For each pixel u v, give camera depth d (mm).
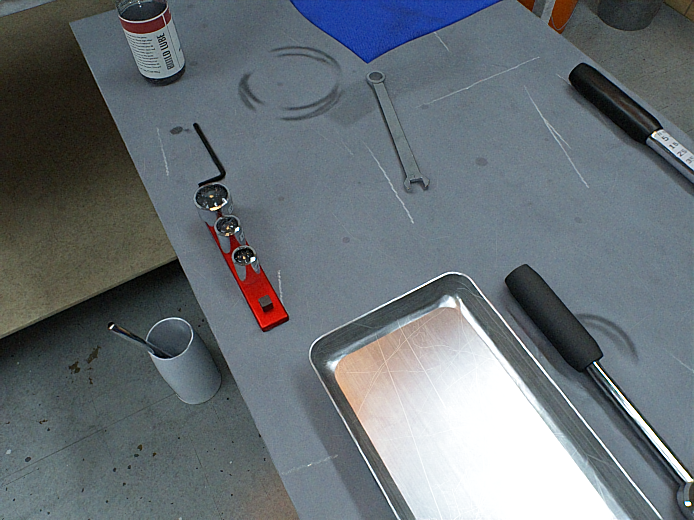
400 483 368
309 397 412
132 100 594
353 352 420
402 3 688
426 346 422
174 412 1280
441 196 517
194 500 1175
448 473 371
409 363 414
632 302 454
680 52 1993
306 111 582
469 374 409
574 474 370
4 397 1303
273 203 514
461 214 505
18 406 1290
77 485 1193
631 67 1948
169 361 1099
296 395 413
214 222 474
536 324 433
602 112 578
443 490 365
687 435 394
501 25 663
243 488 1188
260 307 445
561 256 479
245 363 427
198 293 462
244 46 644
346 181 528
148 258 1242
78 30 664
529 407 395
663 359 426
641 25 2048
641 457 386
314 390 415
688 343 433
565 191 520
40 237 1277
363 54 632
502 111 580
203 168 539
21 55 1649
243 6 688
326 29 658
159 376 1329
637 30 2067
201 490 1186
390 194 519
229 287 465
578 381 417
